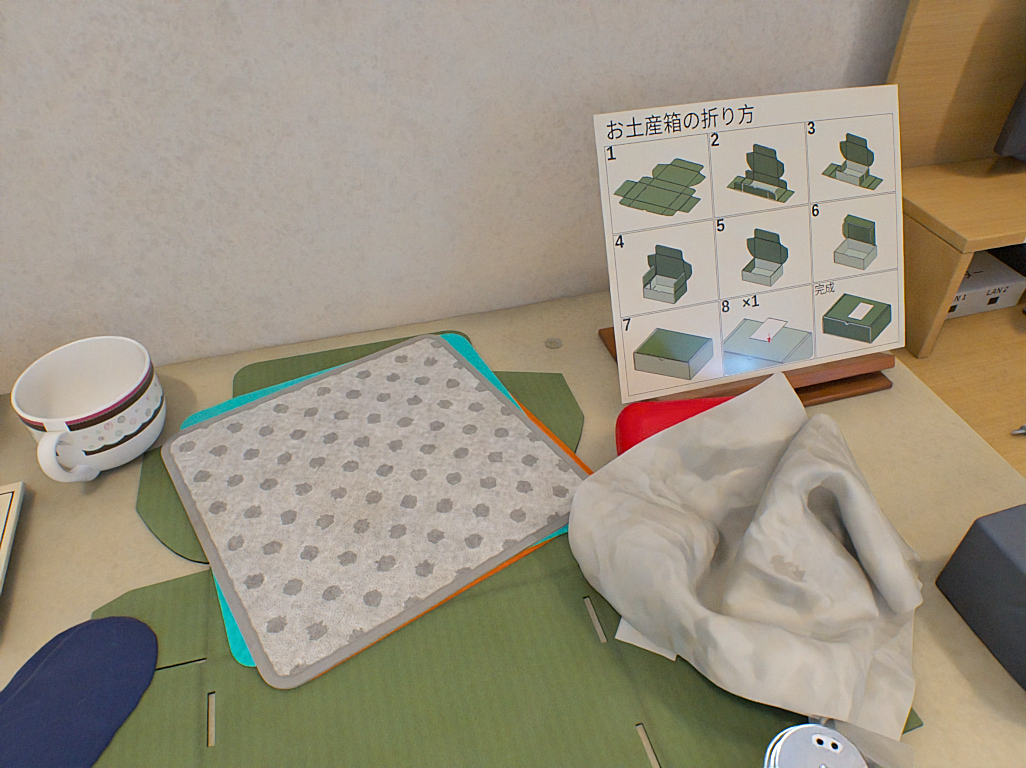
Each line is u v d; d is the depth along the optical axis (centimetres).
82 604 49.7
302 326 72.8
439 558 51.5
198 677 45.3
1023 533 44.0
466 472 57.8
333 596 49.2
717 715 43.0
